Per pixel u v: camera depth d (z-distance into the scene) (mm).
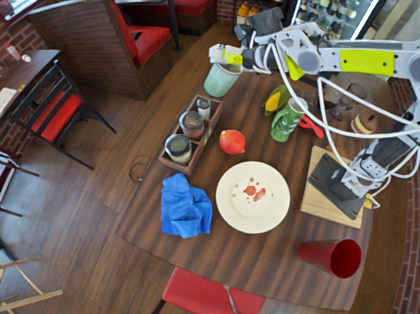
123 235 435
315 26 252
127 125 1460
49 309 796
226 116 589
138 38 1295
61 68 716
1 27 690
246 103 613
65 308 824
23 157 1334
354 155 534
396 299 789
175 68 1750
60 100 820
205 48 1902
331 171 484
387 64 163
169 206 460
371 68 186
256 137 558
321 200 459
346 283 368
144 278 987
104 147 1375
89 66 1319
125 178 1270
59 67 700
